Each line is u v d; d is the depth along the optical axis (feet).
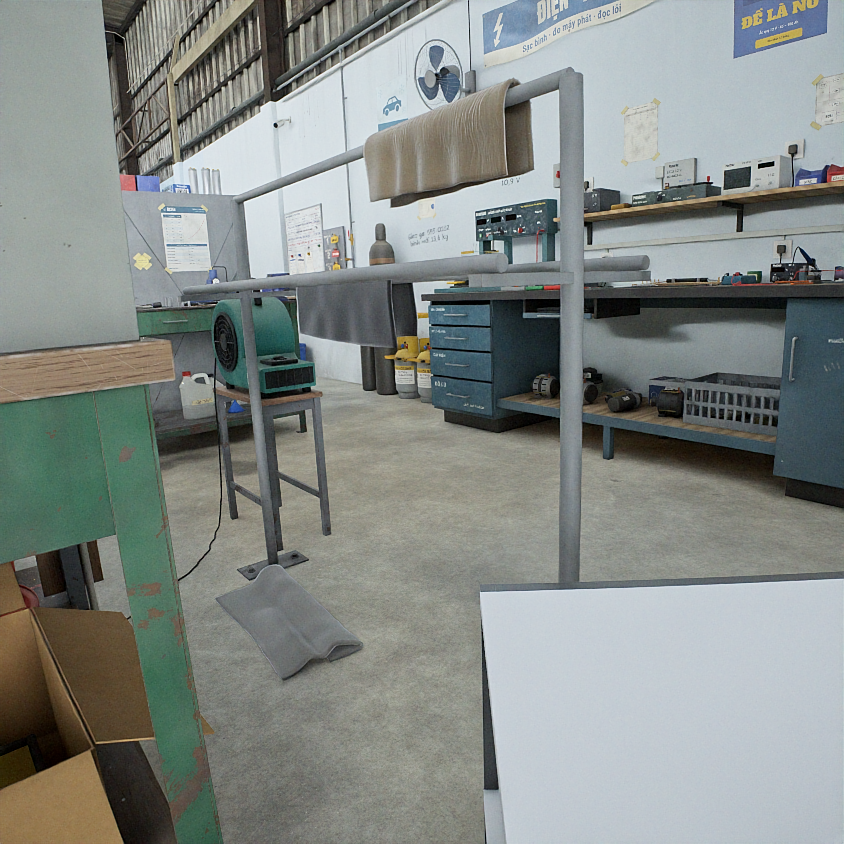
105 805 1.932
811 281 7.189
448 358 12.429
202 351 13.406
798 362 7.231
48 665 2.765
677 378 10.418
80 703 2.292
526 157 3.044
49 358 1.438
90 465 1.601
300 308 5.958
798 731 1.602
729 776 1.471
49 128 1.441
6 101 1.375
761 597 2.316
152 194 12.253
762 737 1.593
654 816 1.372
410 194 3.809
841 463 7.027
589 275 2.886
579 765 1.546
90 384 1.506
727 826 1.327
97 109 1.502
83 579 4.690
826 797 1.378
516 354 11.892
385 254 16.127
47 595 4.648
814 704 1.702
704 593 2.376
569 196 2.739
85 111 1.485
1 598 3.077
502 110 2.901
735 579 2.471
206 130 26.574
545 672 1.943
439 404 12.915
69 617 3.073
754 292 7.380
